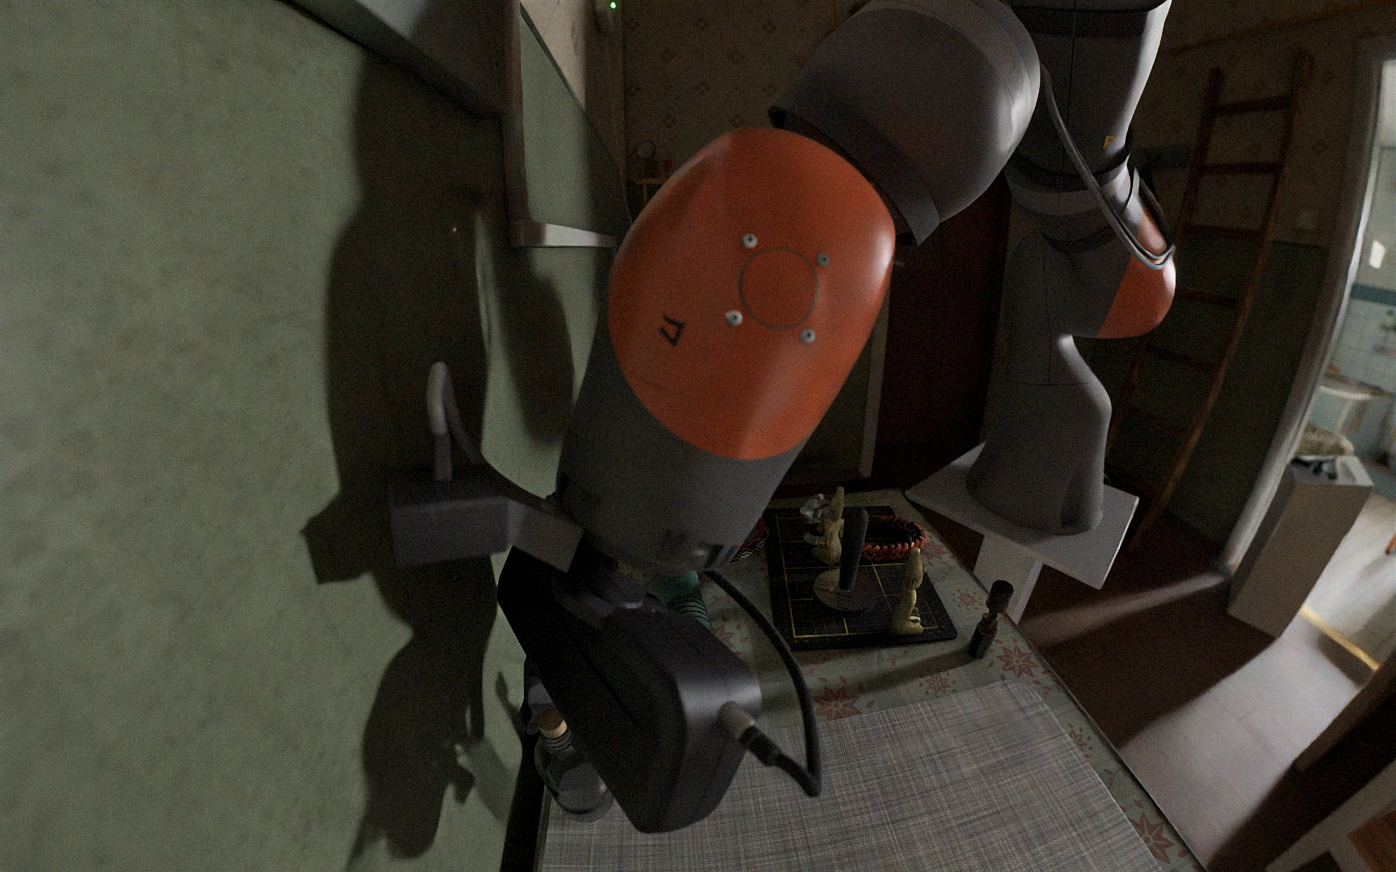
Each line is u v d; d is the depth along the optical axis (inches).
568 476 7.57
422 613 7.98
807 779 5.22
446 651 8.67
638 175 63.41
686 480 7.00
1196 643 43.11
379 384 7.16
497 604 11.93
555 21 18.08
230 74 3.15
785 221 6.36
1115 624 48.92
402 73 6.79
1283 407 45.75
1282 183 37.24
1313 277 38.59
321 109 4.85
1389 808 12.76
